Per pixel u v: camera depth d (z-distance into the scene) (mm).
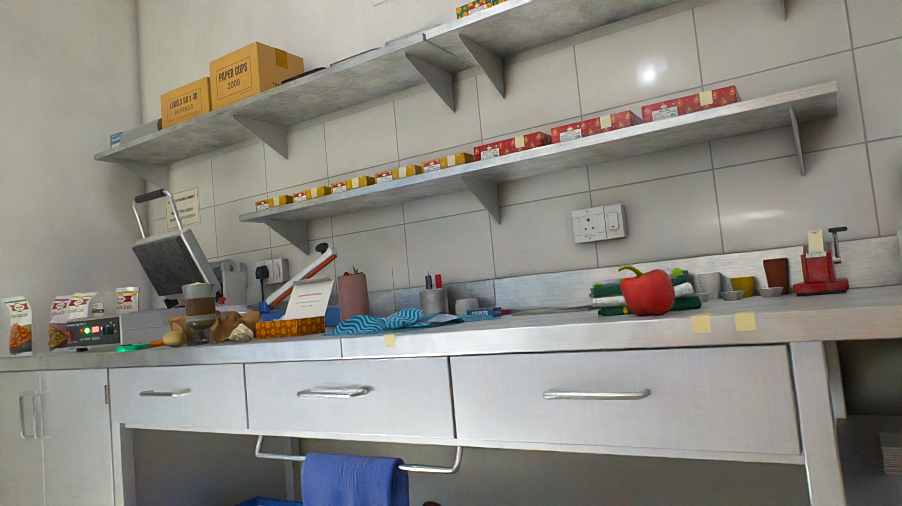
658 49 1536
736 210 1436
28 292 2259
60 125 2422
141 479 1722
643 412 918
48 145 2377
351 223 2058
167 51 2625
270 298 2027
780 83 1392
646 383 916
